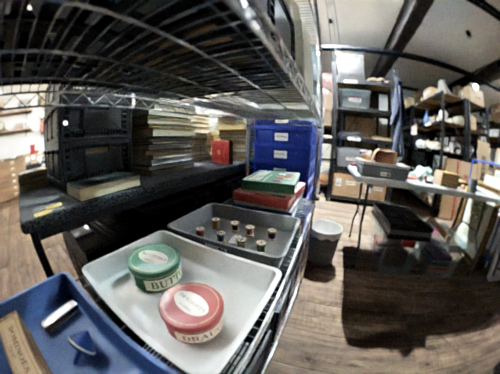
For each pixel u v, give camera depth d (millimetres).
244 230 681
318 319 871
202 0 117
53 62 141
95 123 608
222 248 491
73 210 409
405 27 1453
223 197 1579
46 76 163
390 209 1399
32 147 2170
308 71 504
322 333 772
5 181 1588
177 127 981
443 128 1959
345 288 1097
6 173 1600
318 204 2868
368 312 853
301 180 1275
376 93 2688
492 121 1652
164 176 861
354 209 2640
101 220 906
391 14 1518
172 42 208
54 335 153
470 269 799
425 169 1253
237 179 1767
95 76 259
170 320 237
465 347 285
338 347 666
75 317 219
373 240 1599
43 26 68
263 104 644
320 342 717
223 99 585
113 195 544
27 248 1010
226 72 345
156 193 744
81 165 584
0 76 76
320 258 1358
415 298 843
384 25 1856
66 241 775
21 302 144
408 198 3218
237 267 418
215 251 443
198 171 1012
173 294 295
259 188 780
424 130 3315
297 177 885
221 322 275
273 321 581
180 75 326
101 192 522
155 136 852
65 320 197
